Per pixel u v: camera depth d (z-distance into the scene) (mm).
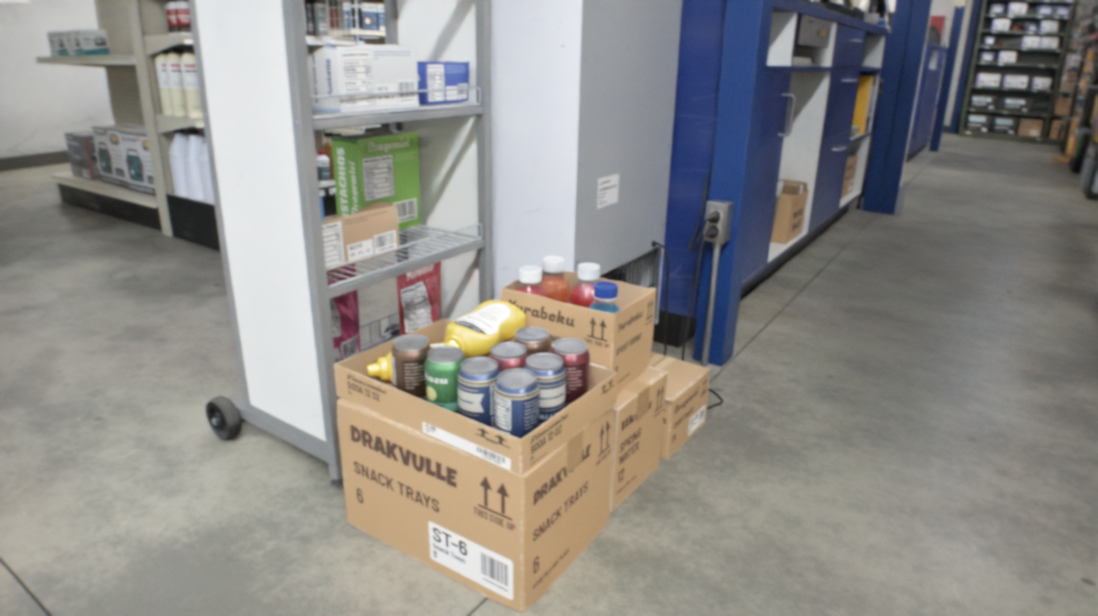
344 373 1140
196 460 1424
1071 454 1502
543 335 1127
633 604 1078
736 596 1096
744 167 1721
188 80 2728
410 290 1545
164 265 2701
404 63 1275
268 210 1216
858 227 3556
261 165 1191
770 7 1637
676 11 1705
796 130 2807
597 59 1442
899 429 1605
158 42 2762
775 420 1639
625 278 1792
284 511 1276
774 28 2195
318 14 3170
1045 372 1914
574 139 1447
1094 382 1855
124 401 1653
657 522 1272
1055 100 7998
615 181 1621
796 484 1392
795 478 1412
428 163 1633
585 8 1364
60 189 3759
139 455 1434
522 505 978
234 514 1262
